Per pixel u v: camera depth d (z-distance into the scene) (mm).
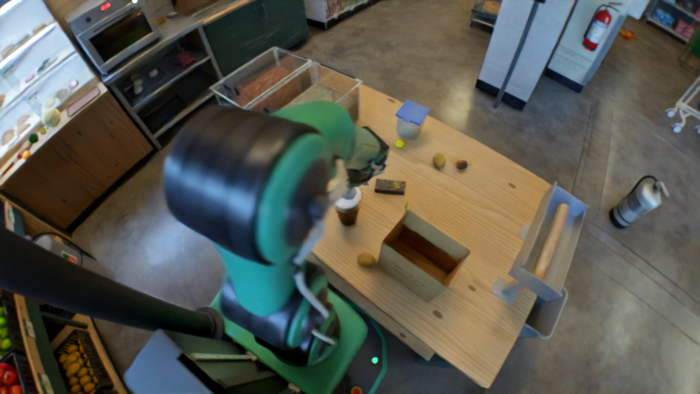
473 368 616
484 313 691
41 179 1571
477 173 945
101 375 1180
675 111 1969
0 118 1272
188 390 267
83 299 229
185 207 152
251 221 135
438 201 902
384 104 1182
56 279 199
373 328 1224
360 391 1072
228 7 2182
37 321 1009
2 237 152
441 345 663
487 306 700
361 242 853
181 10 2261
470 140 1031
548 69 2430
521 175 921
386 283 775
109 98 1741
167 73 2163
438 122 1097
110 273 1696
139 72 2287
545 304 1141
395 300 746
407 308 729
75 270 227
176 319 388
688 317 1059
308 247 207
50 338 1346
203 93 2502
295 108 221
